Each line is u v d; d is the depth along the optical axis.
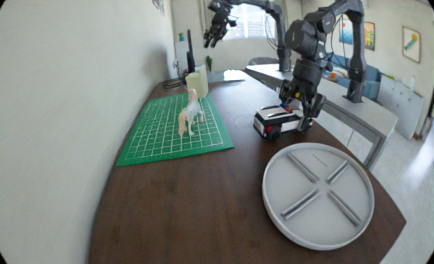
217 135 0.398
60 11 0.116
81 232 0.157
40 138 0.122
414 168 0.643
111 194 0.253
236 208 0.226
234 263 0.151
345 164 0.245
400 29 0.706
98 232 0.176
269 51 3.955
